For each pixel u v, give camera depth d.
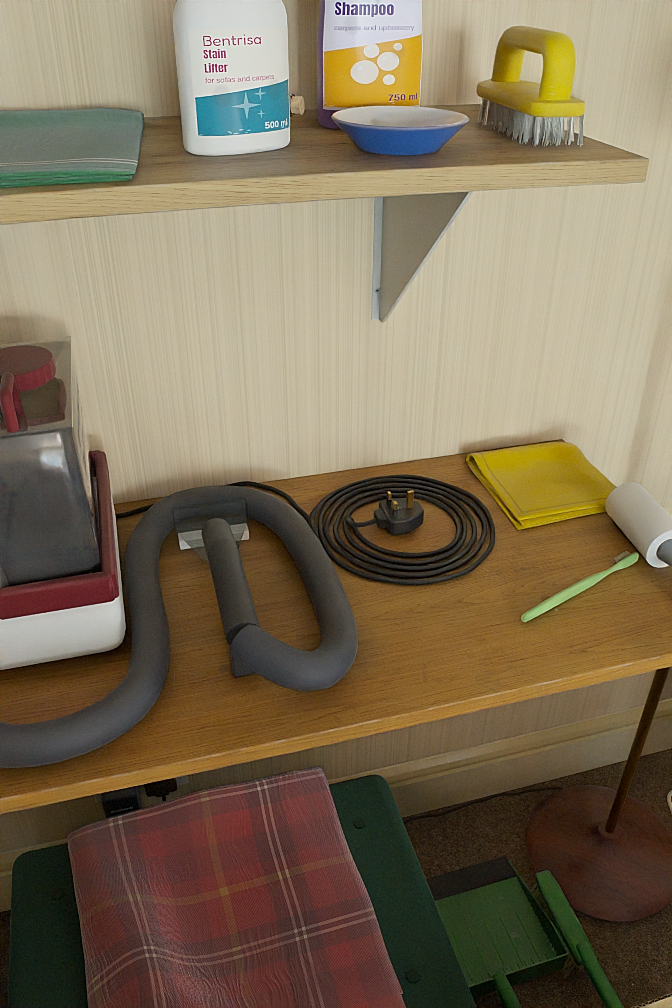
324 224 0.894
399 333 0.993
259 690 0.758
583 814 1.492
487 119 0.743
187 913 0.971
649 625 0.832
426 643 0.810
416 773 1.473
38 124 0.704
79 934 0.971
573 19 0.843
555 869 1.413
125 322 0.894
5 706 0.738
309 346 0.970
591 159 0.624
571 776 1.612
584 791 1.547
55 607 0.731
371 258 0.931
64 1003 0.904
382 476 1.057
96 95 0.764
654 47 0.882
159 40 0.753
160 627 0.781
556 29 0.844
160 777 0.692
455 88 0.851
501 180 0.609
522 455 1.083
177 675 0.773
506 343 1.043
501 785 1.567
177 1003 0.837
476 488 1.045
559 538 0.956
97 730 0.681
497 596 0.870
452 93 0.853
